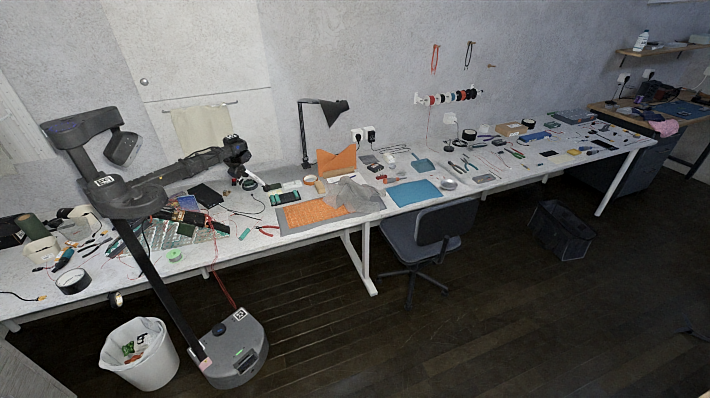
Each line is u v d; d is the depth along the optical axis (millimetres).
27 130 1404
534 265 2246
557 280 2135
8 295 1205
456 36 1945
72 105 1430
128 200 900
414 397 1561
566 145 2164
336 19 1639
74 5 1255
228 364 1549
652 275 2158
